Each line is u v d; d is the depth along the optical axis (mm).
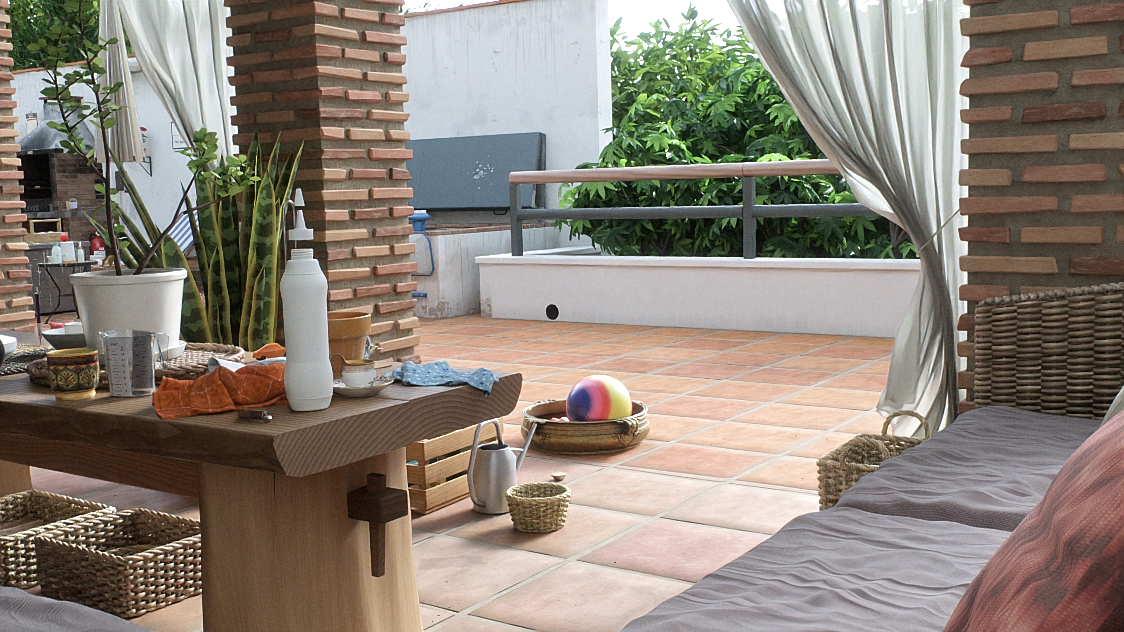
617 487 3510
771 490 3428
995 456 1946
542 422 3952
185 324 3467
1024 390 2359
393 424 2004
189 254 12088
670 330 7225
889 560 1436
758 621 1258
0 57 5441
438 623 2453
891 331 6609
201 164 2613
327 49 3794
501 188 9431
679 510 3242
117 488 3681
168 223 12228
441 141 9867
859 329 6714
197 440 1890
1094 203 2499
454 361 6190
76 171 12514
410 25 10065
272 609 2039
